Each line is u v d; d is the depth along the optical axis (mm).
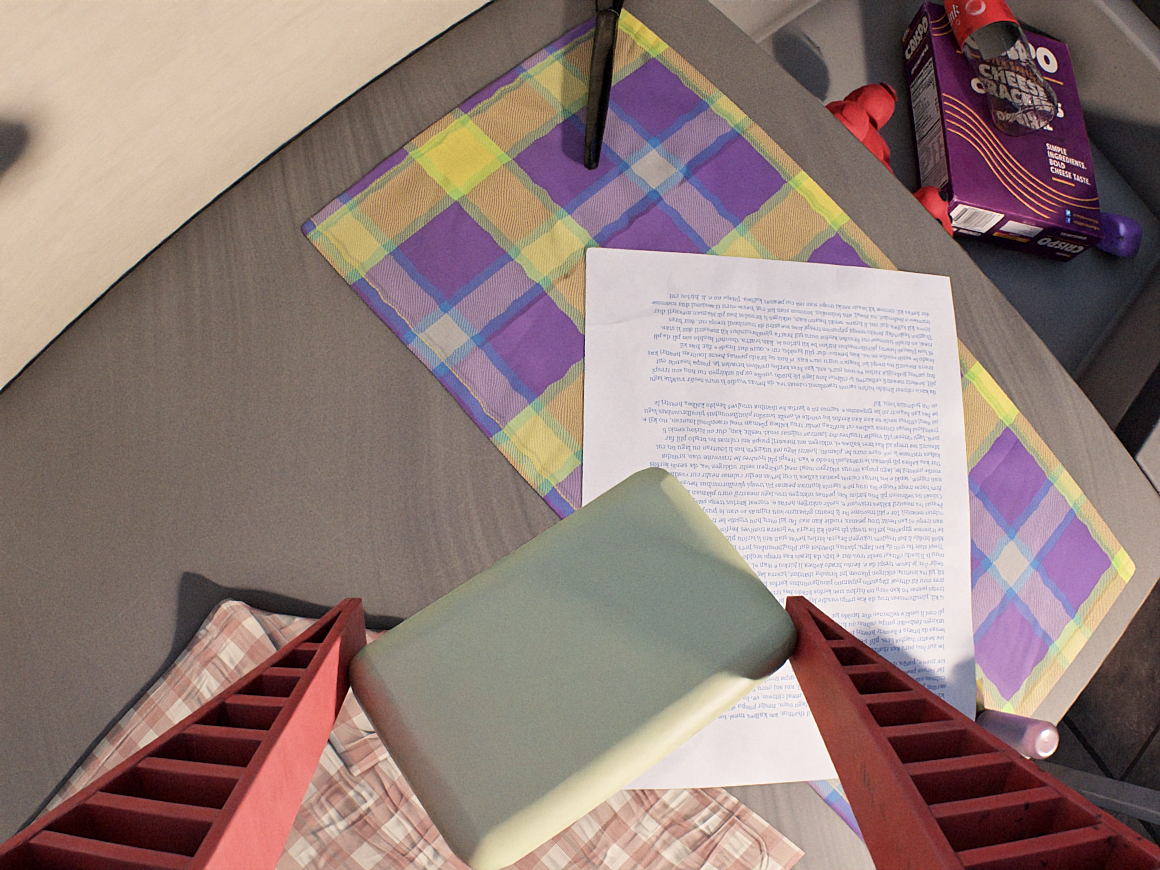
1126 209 684
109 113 313
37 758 360
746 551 408
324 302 417
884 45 690
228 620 375
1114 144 672
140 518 389
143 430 397
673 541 176
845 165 457
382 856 367
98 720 368
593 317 425
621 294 429
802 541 412
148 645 378
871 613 407
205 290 414
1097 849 93
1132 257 673
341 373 411
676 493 183
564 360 420
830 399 427
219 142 391
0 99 258
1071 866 94
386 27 414
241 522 393
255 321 413
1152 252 677
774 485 416
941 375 435
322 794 371
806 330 433
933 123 622
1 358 378
